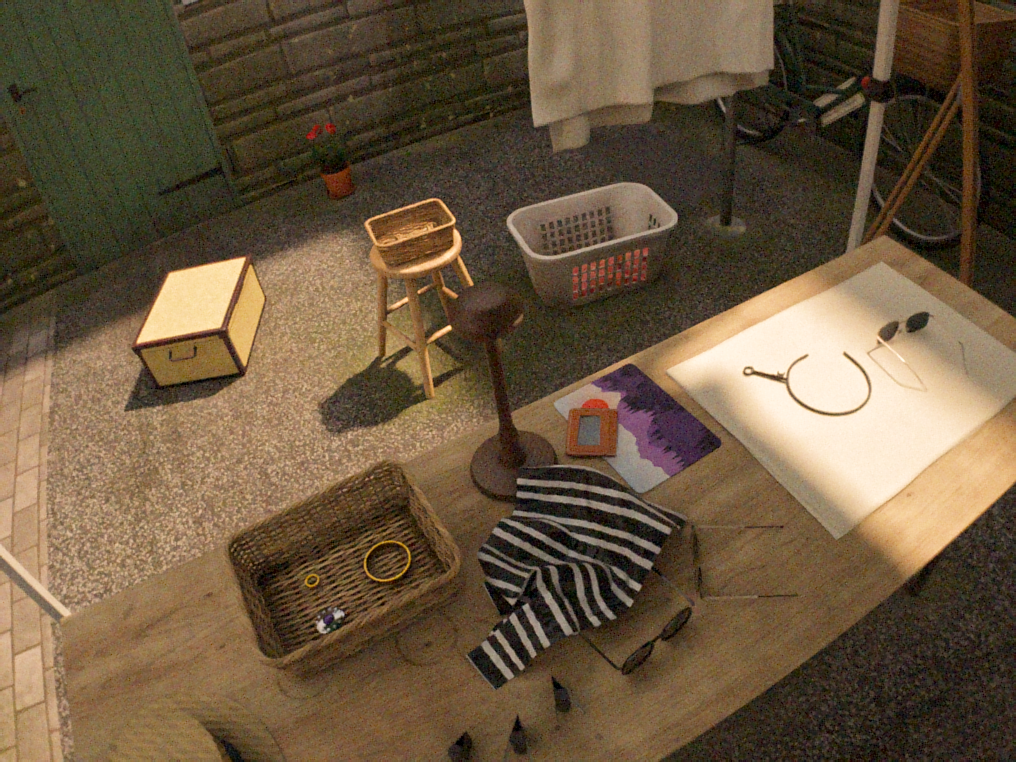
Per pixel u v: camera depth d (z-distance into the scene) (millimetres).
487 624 901
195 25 2908
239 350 2488
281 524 980
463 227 3075
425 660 872
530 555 957
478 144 3720
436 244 2087
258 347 2630
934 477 959
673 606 883
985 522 1650
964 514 902
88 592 1865
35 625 1788
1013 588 1493
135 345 2370
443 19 3475
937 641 1445
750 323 1269
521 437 1111
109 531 2034
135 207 3279
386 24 3356
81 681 881
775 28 2837
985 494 919
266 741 803
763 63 1823
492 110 3948
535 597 866
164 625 946
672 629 837
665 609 882
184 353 2417
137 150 3119
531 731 786
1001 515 1654
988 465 955
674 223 2396
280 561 1004
